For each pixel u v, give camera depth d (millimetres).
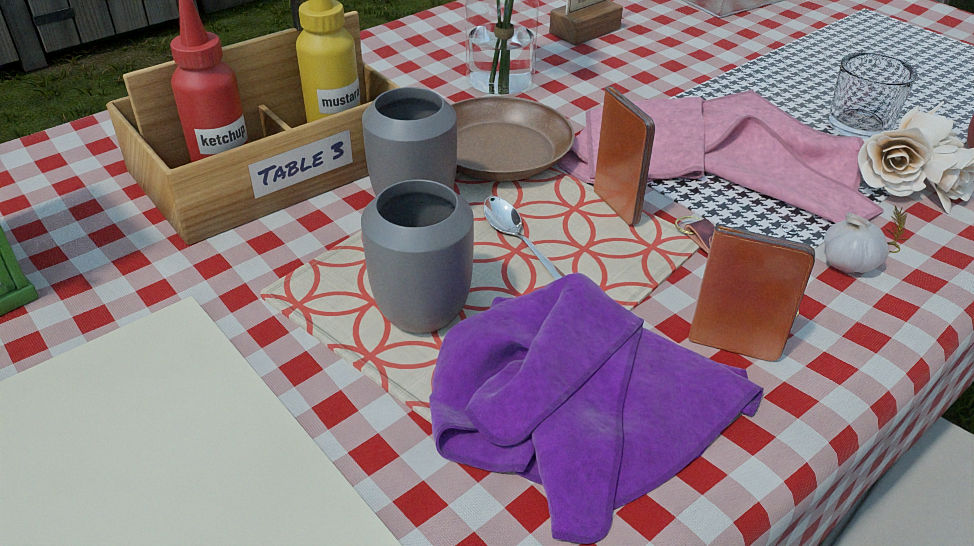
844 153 800
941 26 1086
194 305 645
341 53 715
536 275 675
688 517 499
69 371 589
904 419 638
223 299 652
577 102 911
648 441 527
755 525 502
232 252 698
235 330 626
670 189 777
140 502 506
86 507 503
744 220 741
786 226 734
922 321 635
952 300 655
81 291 657
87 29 2583
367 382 587
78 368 591
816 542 657
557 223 730
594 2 1039
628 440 525
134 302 648
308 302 645
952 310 646
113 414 559
